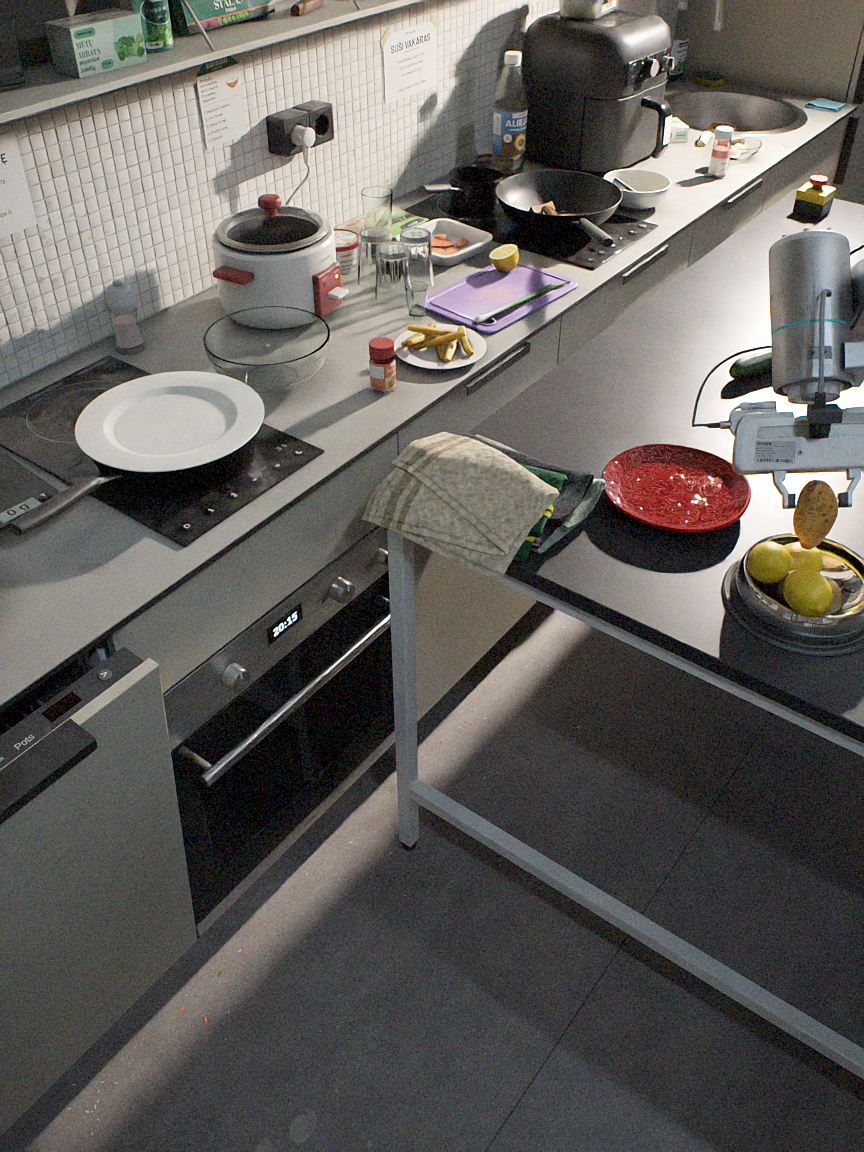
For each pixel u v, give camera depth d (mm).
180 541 1390
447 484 1448
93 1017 1608
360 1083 1715
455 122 2440
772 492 1515
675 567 1383
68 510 1452
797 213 2356
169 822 1490
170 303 1941
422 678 2123
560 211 2283
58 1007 1493
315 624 1699
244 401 1551
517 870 2033
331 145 2126
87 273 1763
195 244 1934
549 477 1445
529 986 1847
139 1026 1788
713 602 1329
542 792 2179
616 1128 1658
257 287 1793
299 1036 1776
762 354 1762
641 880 2014
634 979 1856
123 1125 1661
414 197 2379
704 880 2014
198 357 1793
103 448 1454
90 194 1703
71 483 1496
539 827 2111
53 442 1578
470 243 2164
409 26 2175
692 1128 1658
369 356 1795
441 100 2362
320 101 2023
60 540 1400
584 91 2368
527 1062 1742
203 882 1733
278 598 1582
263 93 1921
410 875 2024
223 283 1830
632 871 2030
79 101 1619
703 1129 1656
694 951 1668
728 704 2370
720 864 2042
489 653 2499
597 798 2167
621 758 2249
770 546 1269
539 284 2000
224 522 1431
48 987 1437
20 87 1441
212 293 1989
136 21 1501
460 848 2072
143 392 1576
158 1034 1778
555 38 2353
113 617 1282
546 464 1503
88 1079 1717
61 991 1475
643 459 1553
